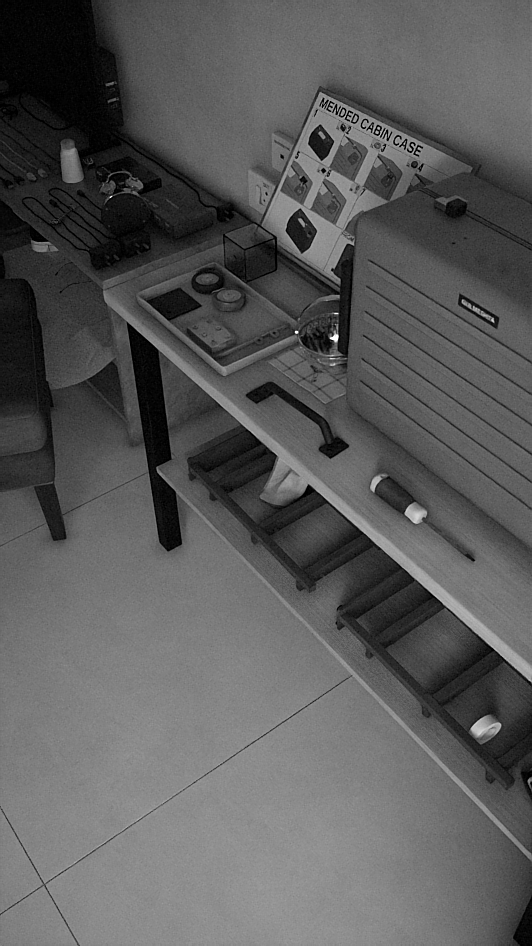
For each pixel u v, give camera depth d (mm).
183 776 1913
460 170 1630
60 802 1877
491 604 1279
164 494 2214
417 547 1356
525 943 1642
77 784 1905
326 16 1895
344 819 1841
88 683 2077
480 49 1616
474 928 1689
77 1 2407
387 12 1755
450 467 1391
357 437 1529
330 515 2020
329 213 1835
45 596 2256
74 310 2636
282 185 1924
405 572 1833
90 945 1681
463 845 1799
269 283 1862
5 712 2028
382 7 1760
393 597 1857
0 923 1711
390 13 1750
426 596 1857
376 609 1836
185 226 2368
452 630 1796
